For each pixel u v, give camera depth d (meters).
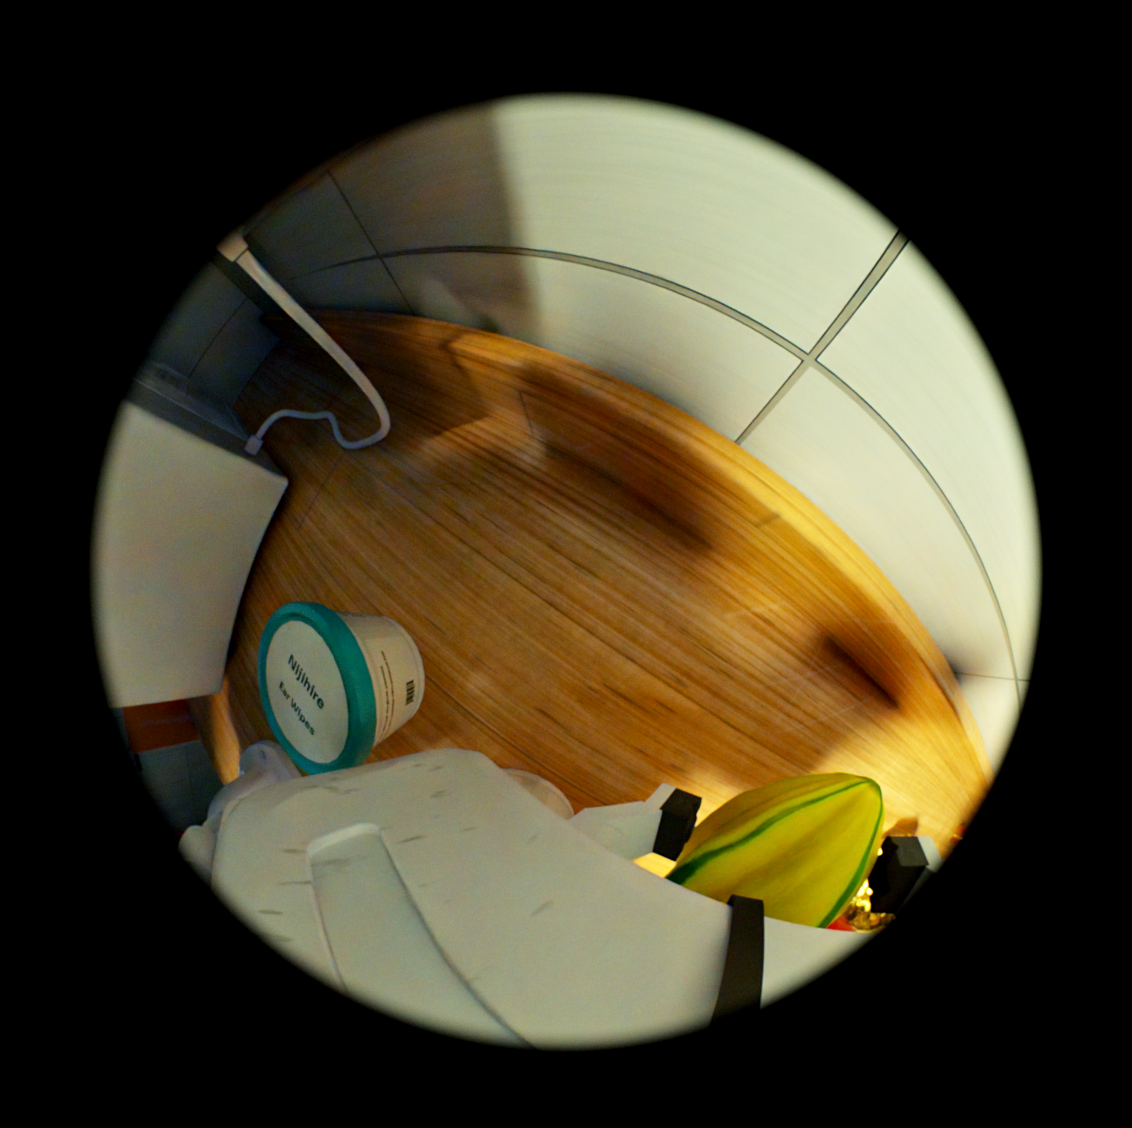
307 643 0.090
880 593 0.071
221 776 0.148
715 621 0.133
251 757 0.120
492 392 0.128
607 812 0.060
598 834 0.051
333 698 0.086
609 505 0.146
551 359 0.094
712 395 0.077
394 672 0.115
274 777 0.113
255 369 0.242
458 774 0.060
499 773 0.065
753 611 0.132
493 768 0.067
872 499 0.059
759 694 0.125
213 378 0.179
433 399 0.168
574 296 0.069
